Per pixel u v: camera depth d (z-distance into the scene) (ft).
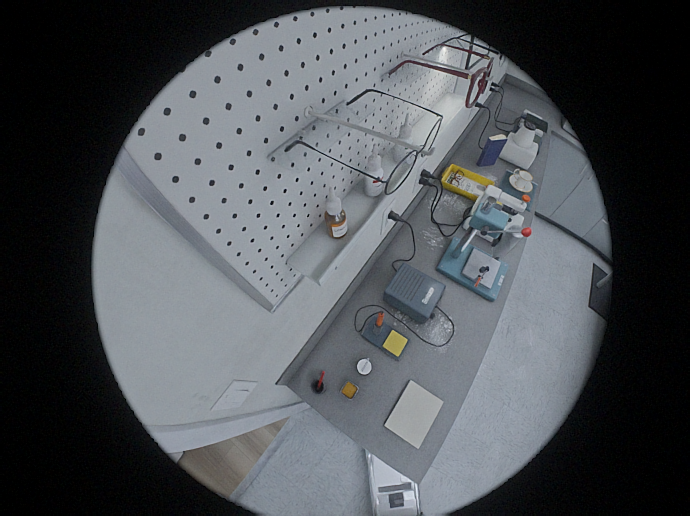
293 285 1.467
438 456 4.355
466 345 2.643
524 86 5.707
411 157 0.715
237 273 0.974
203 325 1.005
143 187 0.502
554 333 5.373
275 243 1.112
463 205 3.639
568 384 4.738
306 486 4.183
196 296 0.892
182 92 0.464
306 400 2.447
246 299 1.196
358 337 2.747
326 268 1.230
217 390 1.372
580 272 6.124
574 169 5.102
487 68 0.966
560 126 4.922
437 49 1.440
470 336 2.689
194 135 0.557
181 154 0.554
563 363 4.999
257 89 0.633
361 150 1.347
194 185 0.633
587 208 5.546
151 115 0.430
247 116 0.658
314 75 0.774
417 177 2.865
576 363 4.947
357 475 4.270
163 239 0.662
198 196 0.662
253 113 0.669
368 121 1.243
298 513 3.890
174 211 0.610
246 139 0.700
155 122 0.450
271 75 0.641
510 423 4.524
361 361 2.519
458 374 2.499
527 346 5.286
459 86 2.487
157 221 0.619
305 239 1.327
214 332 1.095
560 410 4.474
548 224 6.987
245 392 1.678
